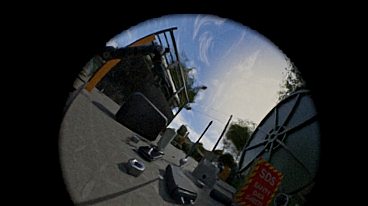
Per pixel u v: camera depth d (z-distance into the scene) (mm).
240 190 358
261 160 354
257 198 299
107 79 514
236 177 1519
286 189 397
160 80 370
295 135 539
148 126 385
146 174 135
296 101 524
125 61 532
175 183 131
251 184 335
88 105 117
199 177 349
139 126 347
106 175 61
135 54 175
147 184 110
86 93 141
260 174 335
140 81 974
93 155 61
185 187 140
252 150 1701
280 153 755
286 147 635
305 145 337
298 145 452
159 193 110
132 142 220
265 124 1593
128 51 143
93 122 103
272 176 307
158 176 161
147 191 96
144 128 372
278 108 1149
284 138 745
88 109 108
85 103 105
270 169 323
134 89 990
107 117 200
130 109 280
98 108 177
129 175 96
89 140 67
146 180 118
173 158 469
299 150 418
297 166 382
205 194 232
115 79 614
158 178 153
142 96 293
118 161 100
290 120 696
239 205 214
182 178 177
